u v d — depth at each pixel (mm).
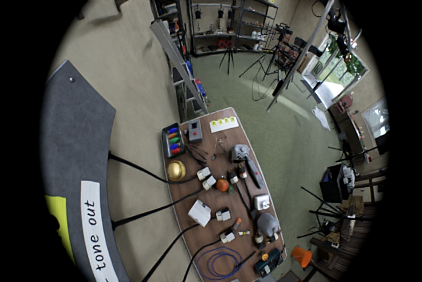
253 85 1864
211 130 515
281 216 939
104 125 95
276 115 1572
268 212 360
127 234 105
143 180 250
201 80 1867
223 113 563
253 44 2709
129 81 256
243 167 413
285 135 1417
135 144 259
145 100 392
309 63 1979
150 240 158
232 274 233
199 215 278
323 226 658
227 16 1676
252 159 462
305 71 2366
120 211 118
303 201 979
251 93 1754
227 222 351
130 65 257
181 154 455
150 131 396
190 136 455
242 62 2284
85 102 53
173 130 486
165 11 1110
